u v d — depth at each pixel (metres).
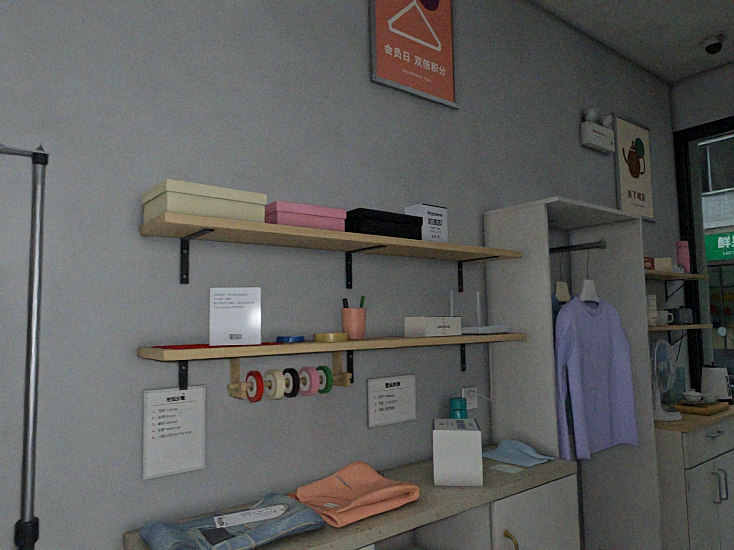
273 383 1.445
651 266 2.939
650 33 2.955
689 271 3.234
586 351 2.139
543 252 2.030
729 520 2.682
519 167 2.463
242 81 1.617
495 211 2.220
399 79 2.019
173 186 1.251
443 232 1.915
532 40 2.612
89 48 1.357
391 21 2.017
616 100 3.107
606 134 2.902
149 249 1.409
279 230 1.405
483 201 2.282
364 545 1.301
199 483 1.442
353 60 1.895
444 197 2.133
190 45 1.524
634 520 2.353
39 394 1.232
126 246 1.374
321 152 1.778
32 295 0.981
